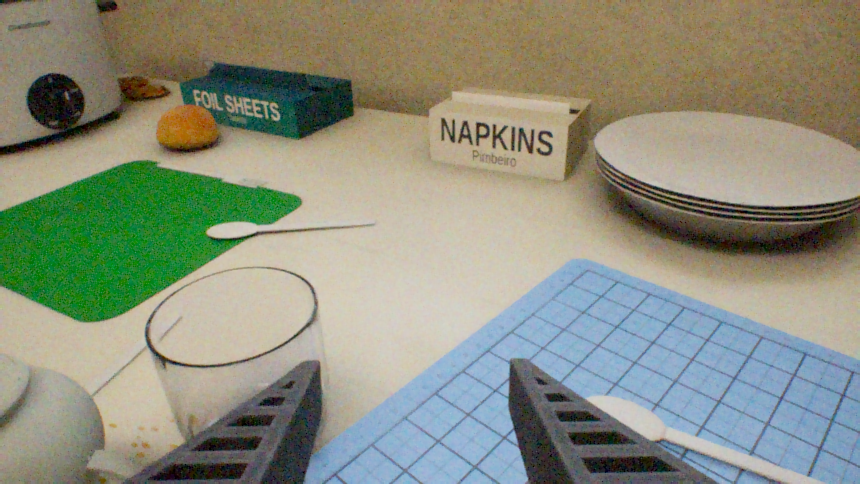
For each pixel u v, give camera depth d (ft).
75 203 1.977
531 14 2.366
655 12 2.145
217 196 1.990
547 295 1.417
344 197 1.960
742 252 1.576
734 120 1.999
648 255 1.578
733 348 1.229
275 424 0.327
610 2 2.204
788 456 0.987
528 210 1.834
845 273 1.473
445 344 1.282
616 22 2.225
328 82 2.649
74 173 2.224
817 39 1.947
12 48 2.295
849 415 1.061
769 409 1.079
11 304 1.469
